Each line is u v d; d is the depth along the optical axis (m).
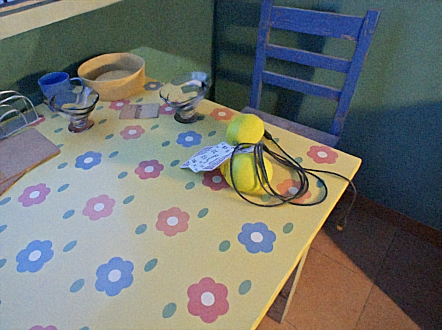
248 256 0.491
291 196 0.567
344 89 1.073
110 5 1.006
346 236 1.329
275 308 1.044
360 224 1.370
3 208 0.607
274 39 1.298
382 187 1.304
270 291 0.446
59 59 0.947
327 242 1.313
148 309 0.438
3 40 0.811
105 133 0.781
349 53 1.125
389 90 1.097
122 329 0.420
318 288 1.166
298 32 1.214
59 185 0.647
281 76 1.209
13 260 0.515
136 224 0.555
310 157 0.659
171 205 0.583
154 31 1.191
